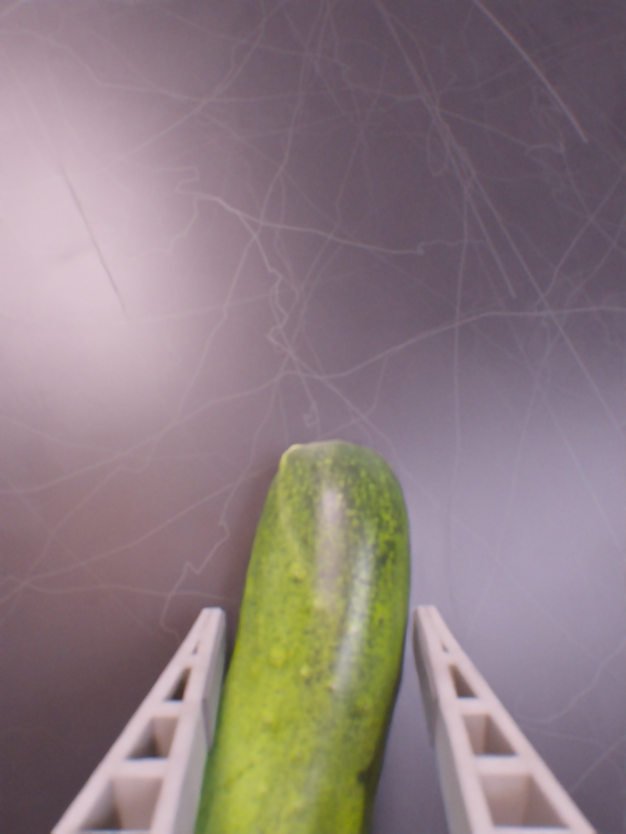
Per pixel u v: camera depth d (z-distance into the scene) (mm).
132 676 174
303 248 205
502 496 198
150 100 208
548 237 218
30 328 189
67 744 169
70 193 198
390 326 204
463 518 195
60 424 185
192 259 199
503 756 125
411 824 177
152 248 198
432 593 190
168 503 184
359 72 220
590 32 237
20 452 182
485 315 209
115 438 186
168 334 194
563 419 206
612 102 232
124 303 194
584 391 209
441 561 192
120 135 204
